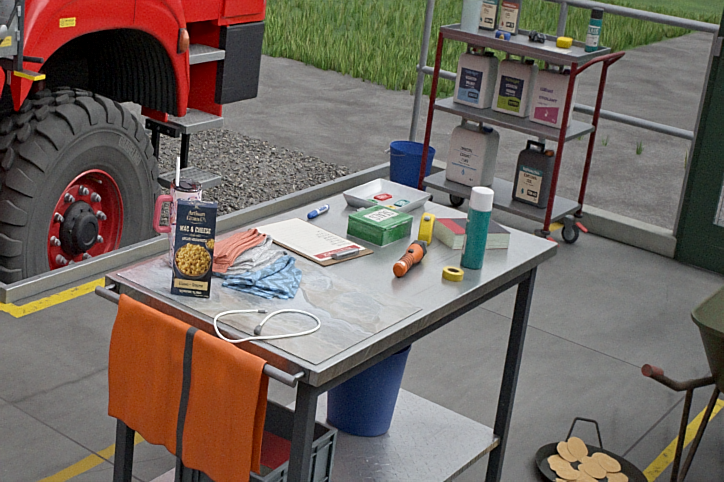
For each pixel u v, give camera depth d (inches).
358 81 503.40
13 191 212.75
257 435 109.77
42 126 215.32
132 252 222.81
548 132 241.42
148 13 222.17
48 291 206.71
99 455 157.39
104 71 250.65
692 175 249.59
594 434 176.49
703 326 152.51
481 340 204.92
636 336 213.24
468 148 258.42
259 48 256.48
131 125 230.39
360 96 474.85
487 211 131.59
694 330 218.56
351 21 637.42
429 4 285.48
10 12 177.66
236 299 118.68
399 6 706.73
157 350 114.44
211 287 120.98
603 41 640.25
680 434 157.97
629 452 172.32
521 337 147.69
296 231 139.06
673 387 147.83
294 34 576.91
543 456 167.75
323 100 462.76
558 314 219.48
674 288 238.42
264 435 131.28
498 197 254.61
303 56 523.39
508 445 170.79
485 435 151.95
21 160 213.96
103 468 154.50
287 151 388.01
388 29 617.87
